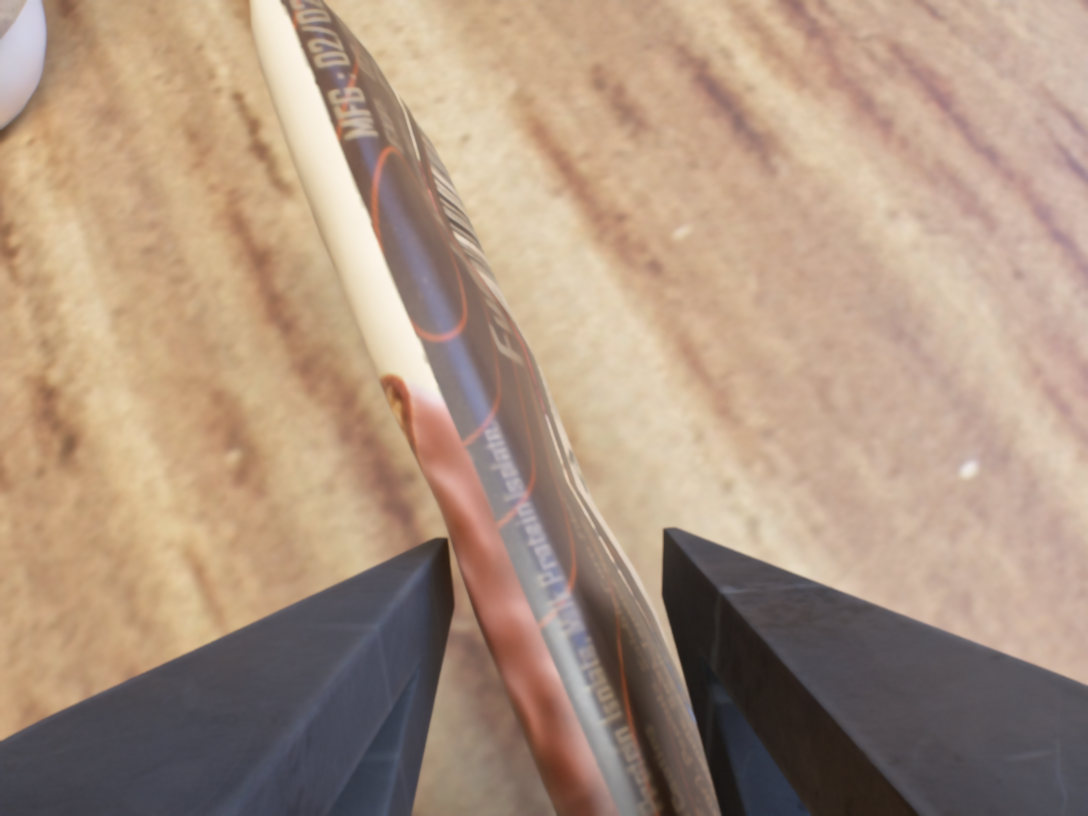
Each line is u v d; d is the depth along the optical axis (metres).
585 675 0.092
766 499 0.203
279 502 0.209
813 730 0.062
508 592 0.095
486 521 0.097
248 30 0.270
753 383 0.214
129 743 0.057
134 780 0.053
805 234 0.230
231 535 0.207
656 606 0.195
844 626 0.074
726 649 0.084
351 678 0.073
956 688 0.060
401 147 0.118
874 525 0.199
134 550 0.206
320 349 0.224
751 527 0.201
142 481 0.213
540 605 0.094
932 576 0.194
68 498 0.212
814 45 0.255
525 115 0.250
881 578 0.195
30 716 0.192
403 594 0.089
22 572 0.206
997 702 0.057
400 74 0.258
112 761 0.055
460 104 0.253
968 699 0.058
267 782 0.055
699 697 0.097
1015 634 0.188
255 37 0.118
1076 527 0.196
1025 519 0.198
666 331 0.221
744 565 0.092
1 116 0.249
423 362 0.101
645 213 0.235
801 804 0.081
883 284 0.223
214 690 0.066
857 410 0.210
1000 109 0.243
